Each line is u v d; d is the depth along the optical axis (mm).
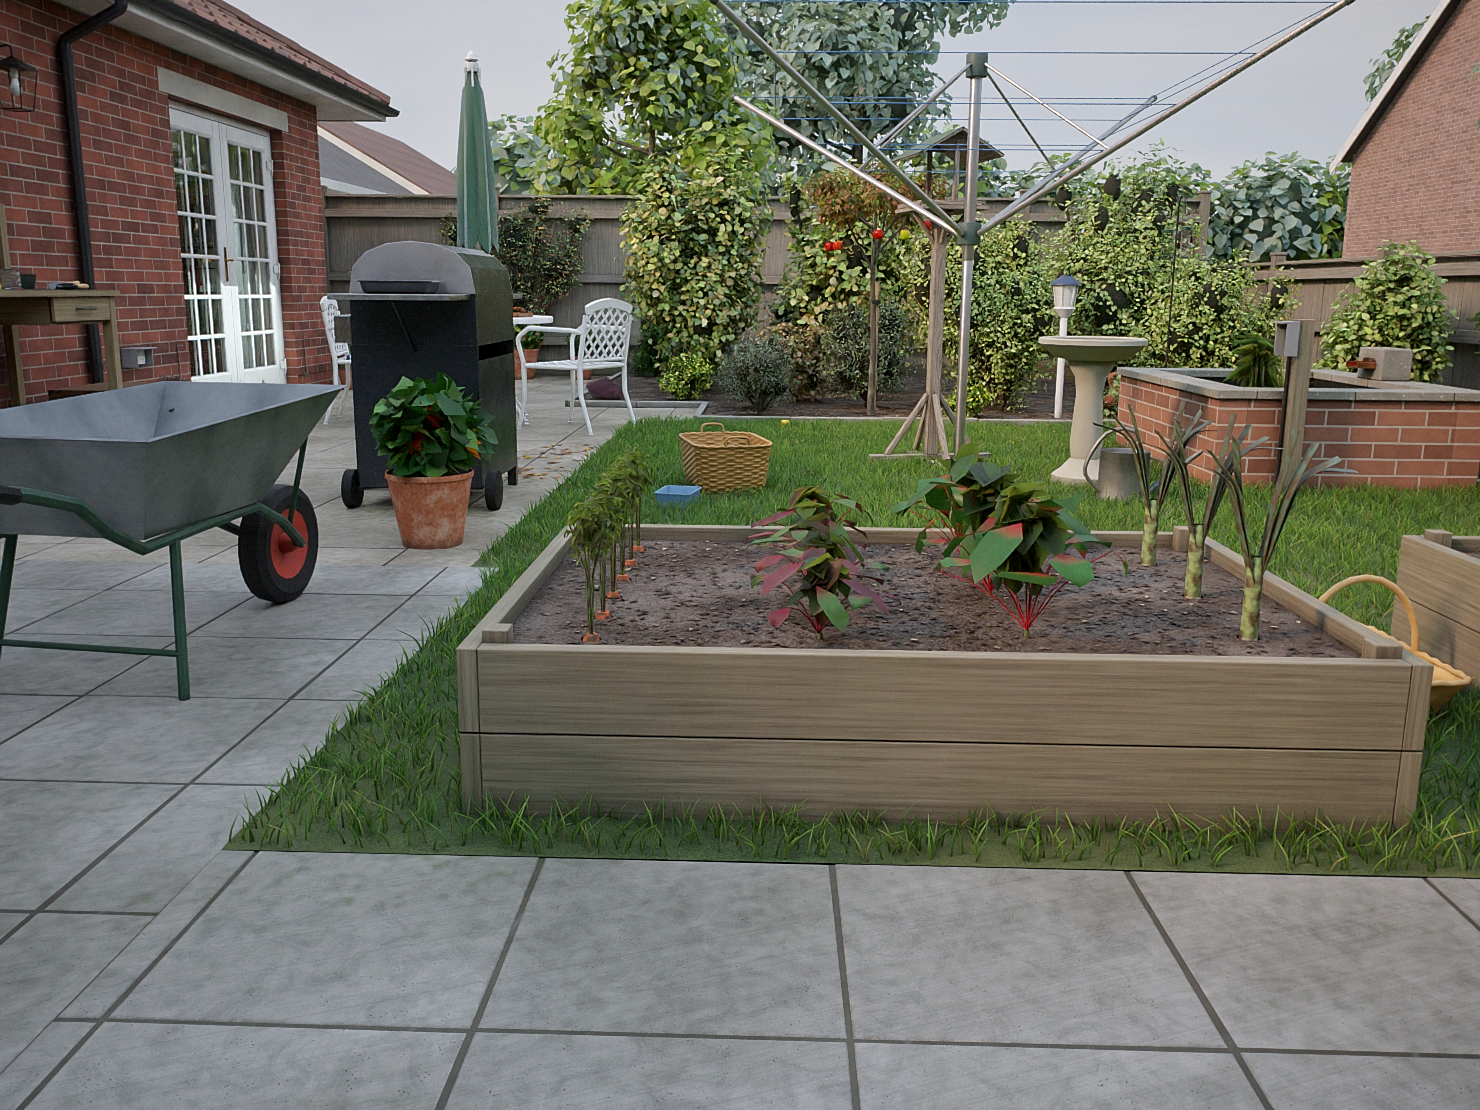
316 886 1803
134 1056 1402
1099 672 1968
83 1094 1336
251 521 3256
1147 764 1997
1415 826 2029
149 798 2112
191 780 2192
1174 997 1538
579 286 12266
